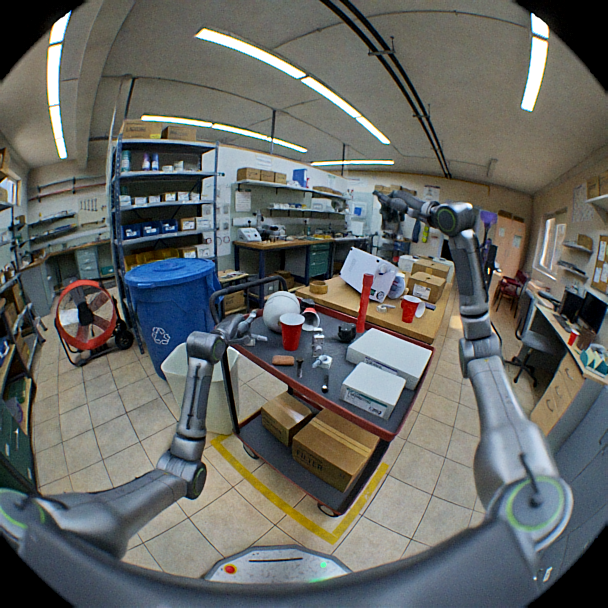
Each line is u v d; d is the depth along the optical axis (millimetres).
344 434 891
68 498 111
